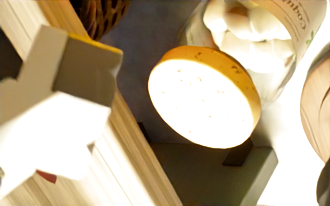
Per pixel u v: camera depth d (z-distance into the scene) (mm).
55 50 97
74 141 97
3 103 85
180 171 574
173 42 524
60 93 91
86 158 100
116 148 371
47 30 100
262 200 606
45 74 92
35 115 88
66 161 101
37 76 92
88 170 406
